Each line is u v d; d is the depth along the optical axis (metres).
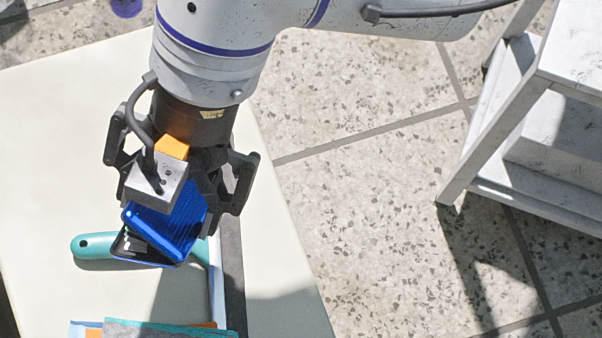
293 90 1.894
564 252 1.847
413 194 1.860
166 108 0.901
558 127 1.623
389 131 1.885
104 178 1.179
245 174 0.946
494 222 1.854
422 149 1.878
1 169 1.178
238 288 1.150
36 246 1.161
